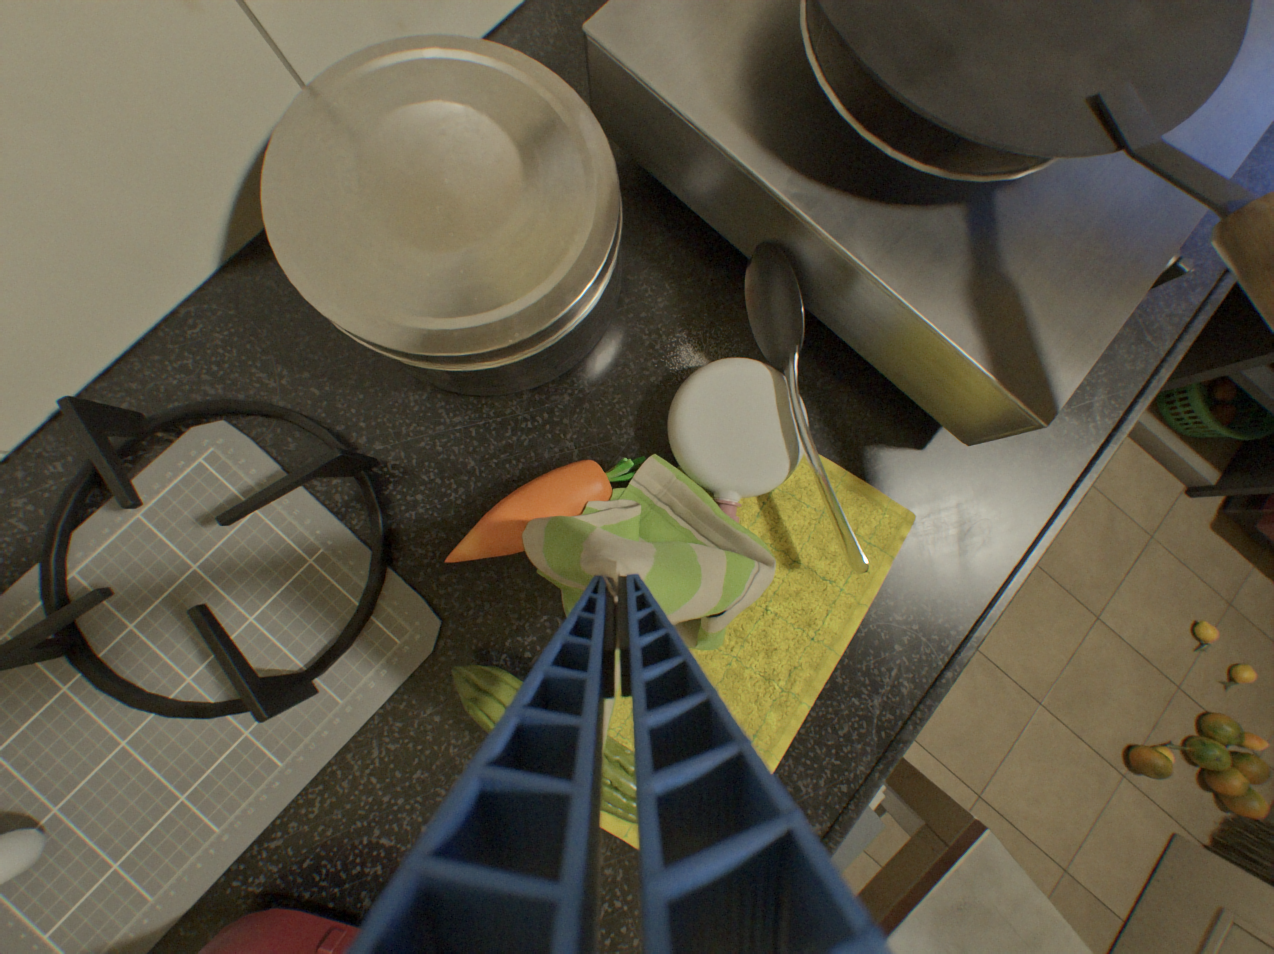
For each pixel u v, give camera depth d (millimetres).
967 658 310
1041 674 1167
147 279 270
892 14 212
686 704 55
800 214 247
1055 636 1181
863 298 263
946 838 409
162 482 279
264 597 277
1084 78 218
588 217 241
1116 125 210
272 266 301
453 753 280
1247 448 1196
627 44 248
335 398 295
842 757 299
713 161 259
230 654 237
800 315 274
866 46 206
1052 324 253
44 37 186
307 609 278
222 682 270
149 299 278
